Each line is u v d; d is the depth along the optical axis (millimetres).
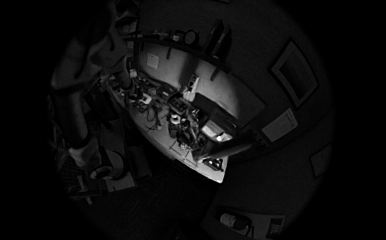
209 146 561
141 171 773
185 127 561
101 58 56
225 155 247
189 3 166
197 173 770
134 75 686
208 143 574
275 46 166
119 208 335
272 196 242
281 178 289
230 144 225
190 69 572
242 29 215
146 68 767
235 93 521
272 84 327
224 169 479
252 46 262
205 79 572
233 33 263
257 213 216
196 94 701
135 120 459
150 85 723
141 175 740
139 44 568
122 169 253
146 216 441
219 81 529
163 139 467
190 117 668
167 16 284
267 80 337
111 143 326
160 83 822
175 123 568
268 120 479
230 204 551
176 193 849
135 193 621
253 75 379
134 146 927
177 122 565
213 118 500
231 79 474
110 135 347
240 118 619
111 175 175
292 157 294
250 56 313
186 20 294
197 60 498
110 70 112
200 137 582
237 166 1011
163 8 215
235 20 187
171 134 496
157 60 636
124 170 264
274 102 380
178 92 785
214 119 498
